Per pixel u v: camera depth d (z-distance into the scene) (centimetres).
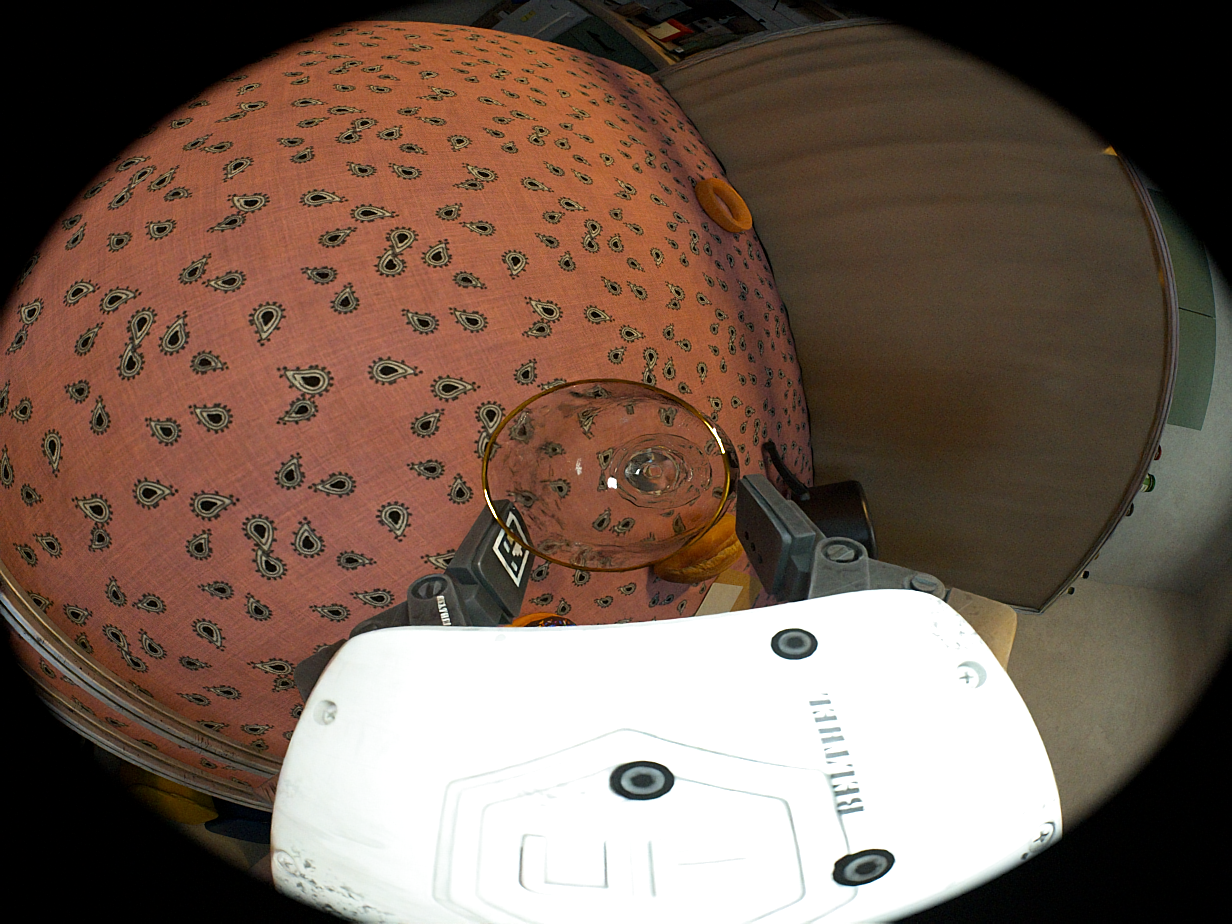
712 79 20.3
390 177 14.1
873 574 6.4
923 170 21.7
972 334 40.7
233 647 13.0
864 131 20.6
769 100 22.1
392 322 19.9
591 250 29.5
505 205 21.9
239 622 14.0
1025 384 37.9
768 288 56.9
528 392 28.9
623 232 31.6
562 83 15.8
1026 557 52.3
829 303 56.6
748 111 26.9
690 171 36.9
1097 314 18.2
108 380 5.9
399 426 22.2
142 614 7.7
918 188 26.1
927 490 67.2
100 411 5.9
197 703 8.3
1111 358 20.1
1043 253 19.2
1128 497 24.7
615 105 22.9
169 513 10.9
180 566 11.2
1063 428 35.5
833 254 47.9
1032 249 20.4
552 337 29.3
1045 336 29.7
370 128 9.3
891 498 75.4
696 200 39.0
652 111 27.5
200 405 12.0
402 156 13.4
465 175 18.1
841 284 51.0
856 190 33.7
